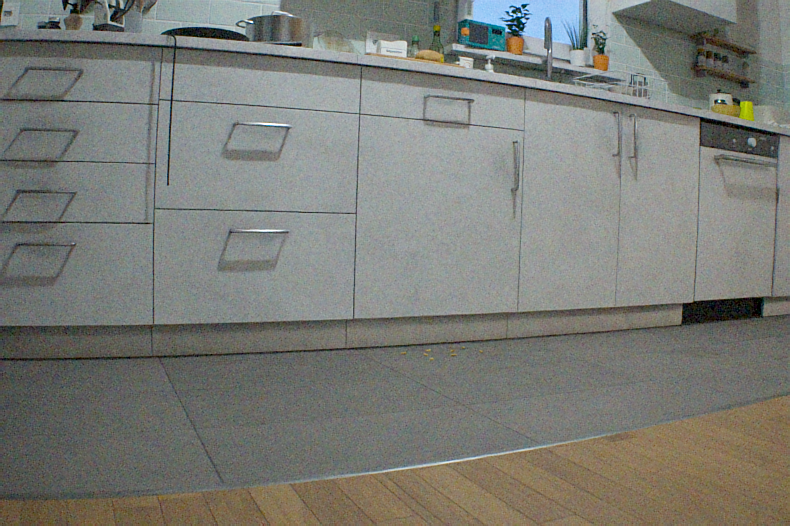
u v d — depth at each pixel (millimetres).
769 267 3060
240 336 2043
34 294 1713
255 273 1992
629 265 2630
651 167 2653
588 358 2141
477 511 991
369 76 2109
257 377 1759
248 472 1104
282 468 1134
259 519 927
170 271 1882
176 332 1956
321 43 2644
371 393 1657
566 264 2490
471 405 1579
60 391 1477
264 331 2075
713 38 3511
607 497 1041
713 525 916
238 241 1964
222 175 1931
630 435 1360
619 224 2594
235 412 1441
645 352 2247
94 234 1780
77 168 1747
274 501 994
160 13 2359
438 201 2242
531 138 2389
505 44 3022
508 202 2362
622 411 1539
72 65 1717
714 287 2880
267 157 1986
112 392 1515
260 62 1955
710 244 2850
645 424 1428
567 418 1484
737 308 3090
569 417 1492
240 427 1340
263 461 1160
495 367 1987
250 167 1965
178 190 1878
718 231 2870
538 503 1022
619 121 2520
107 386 1562
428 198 2226
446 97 2192
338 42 2674
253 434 1302
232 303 1967
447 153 2246
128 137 1804
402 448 1267
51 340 1792
